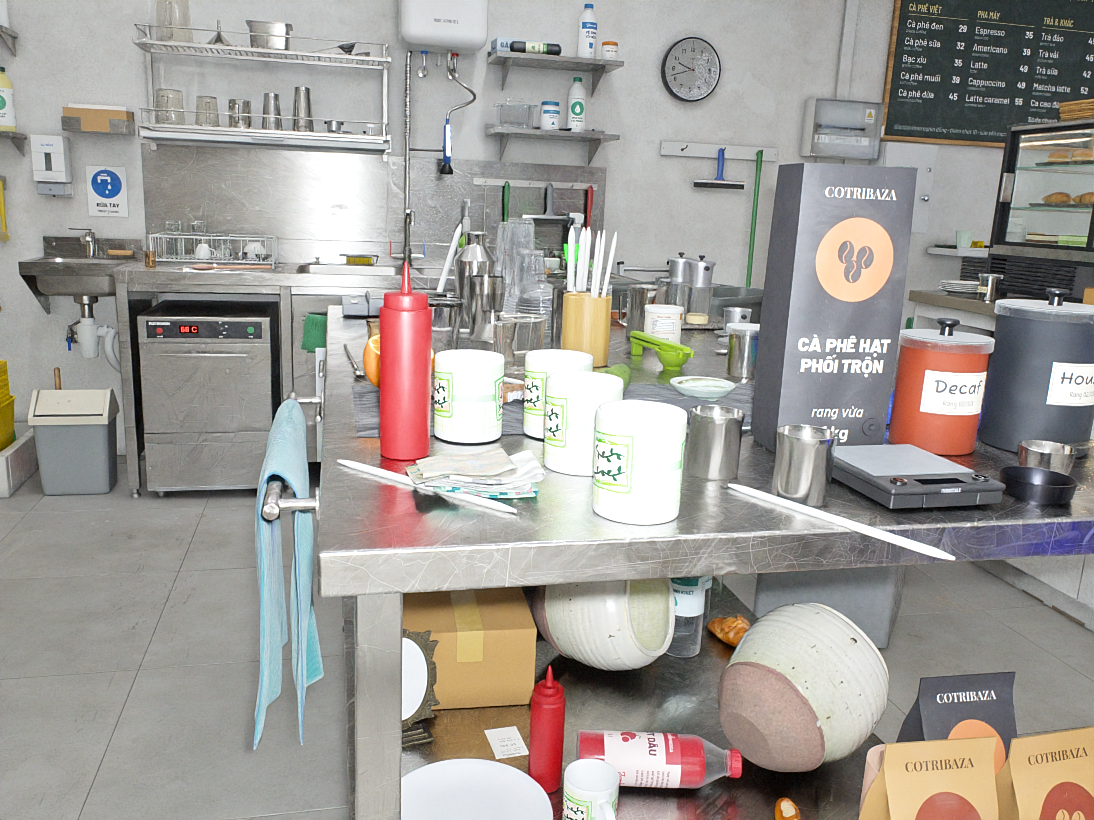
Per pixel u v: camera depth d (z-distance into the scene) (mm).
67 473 3355
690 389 1284
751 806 1405
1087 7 4441
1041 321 1053
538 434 1059
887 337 1018
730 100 4160
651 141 4122
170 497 3404
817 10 4154
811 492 854
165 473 3344
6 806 1685
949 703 1175
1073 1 4416
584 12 3813
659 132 4120
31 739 1890
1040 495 893
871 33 4237
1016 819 1036
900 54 4280
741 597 2735
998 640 2525
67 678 2129
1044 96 4500
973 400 1055
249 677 2167
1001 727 1180
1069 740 1059
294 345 3366
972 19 4320
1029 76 4457
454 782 1415
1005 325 1093
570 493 868
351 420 1115
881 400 1037
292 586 1042
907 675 2310
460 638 1608
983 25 4340
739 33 4097
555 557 746
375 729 778
